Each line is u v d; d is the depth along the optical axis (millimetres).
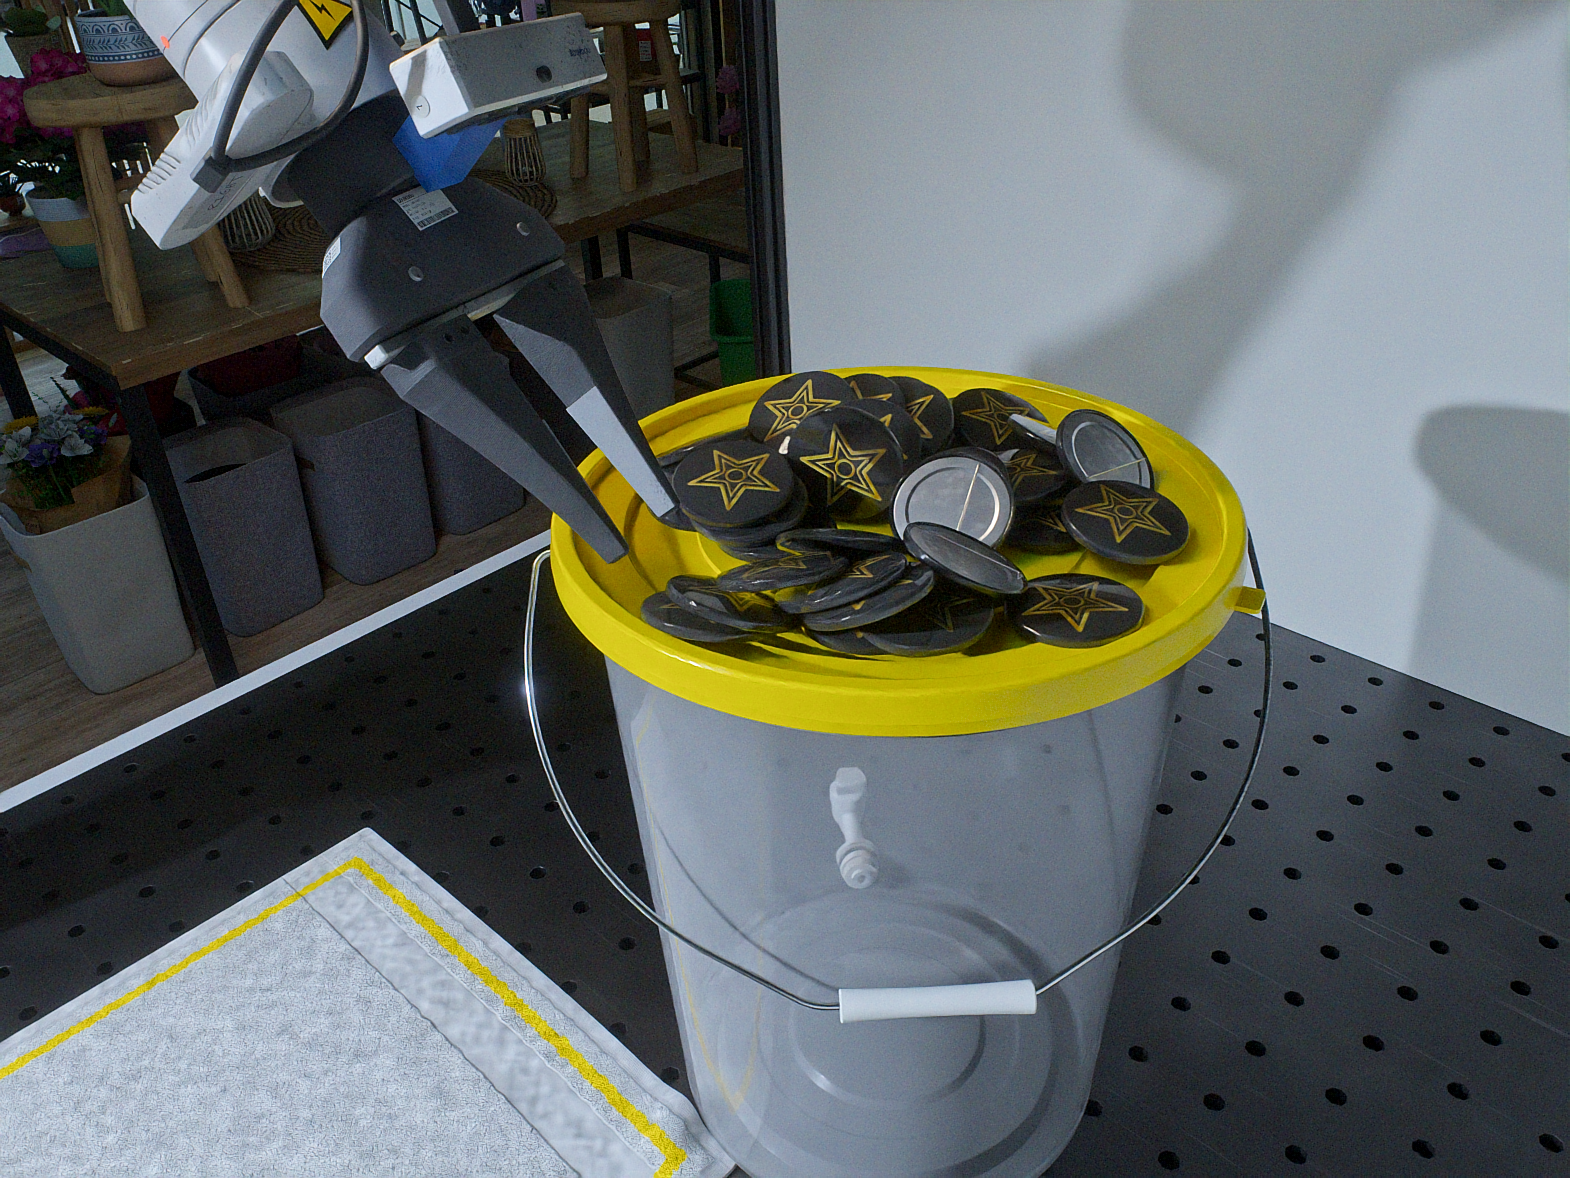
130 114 2219
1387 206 960
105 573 2614
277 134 443
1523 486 975
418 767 1063
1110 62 1066
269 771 1068
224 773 1068
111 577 2626
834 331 1421
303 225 2895
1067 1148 747
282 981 873
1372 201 966
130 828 1016
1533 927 869
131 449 2655
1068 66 1094
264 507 2790
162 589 2716
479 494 3209
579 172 3149
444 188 501
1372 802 978
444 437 3075
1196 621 516
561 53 467
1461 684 1076
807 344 1460
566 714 1114
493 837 990
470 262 494
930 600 525
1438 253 948
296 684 1175
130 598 2672
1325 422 1064
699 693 505
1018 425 628
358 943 899
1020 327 1242
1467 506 1011
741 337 2928
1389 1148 738
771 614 517
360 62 455
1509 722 1049
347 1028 838
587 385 530
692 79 5556
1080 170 1127
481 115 429
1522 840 937
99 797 1050
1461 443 994
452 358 467
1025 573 571
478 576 1320
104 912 941
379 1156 759
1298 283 1032
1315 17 941
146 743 1107
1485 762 1010
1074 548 588
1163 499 589
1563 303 904
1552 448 949
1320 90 959
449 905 925
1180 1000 836
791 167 1365
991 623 517
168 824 1018
